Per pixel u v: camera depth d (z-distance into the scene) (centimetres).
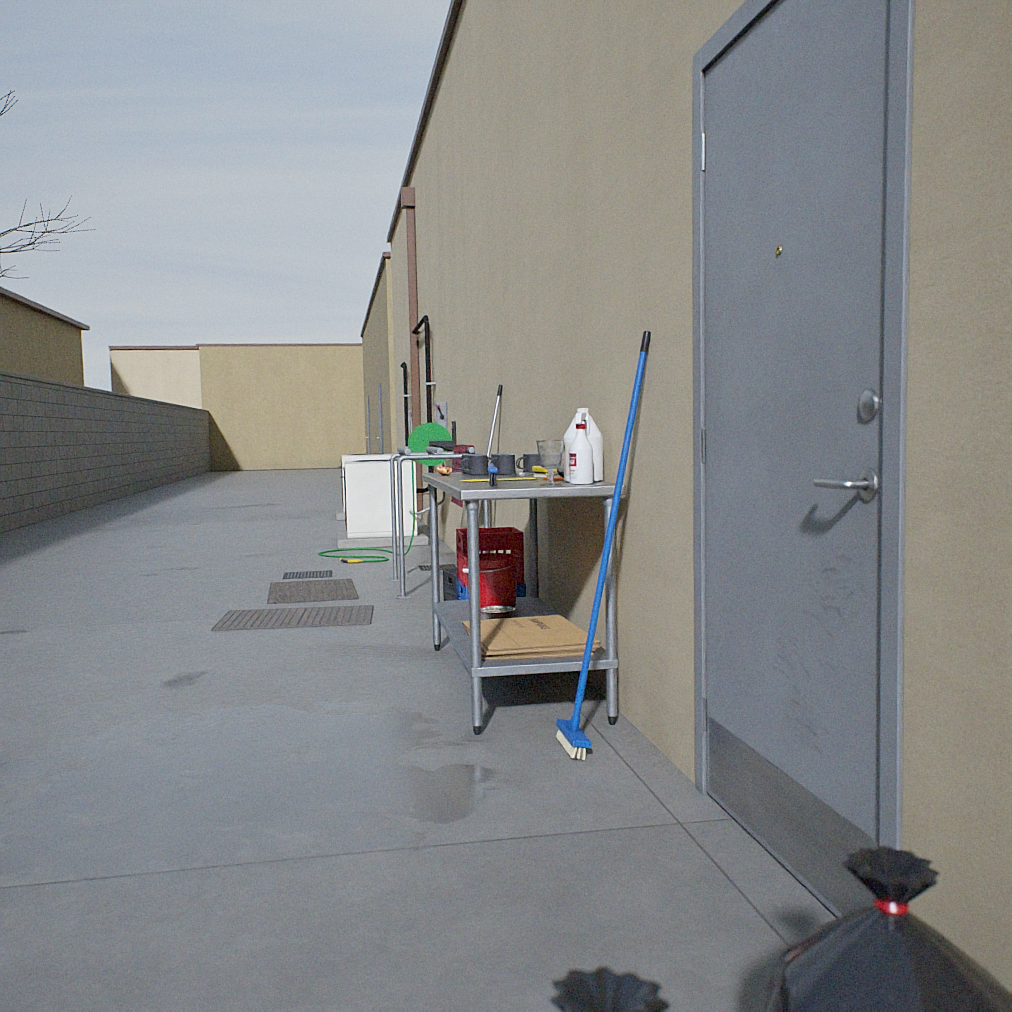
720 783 285.8
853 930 137.3
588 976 110.4
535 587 505.5
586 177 409.2
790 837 242.3
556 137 459.2
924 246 180.3
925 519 182.6
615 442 379.9
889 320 190.0
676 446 312.7
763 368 248.2
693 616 302.9
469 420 782.0
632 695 369.2
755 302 251.6
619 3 357.1
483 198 675.4
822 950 138.2
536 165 504.2
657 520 333.5
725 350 271.5
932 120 177.1
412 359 1199.7
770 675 250.3
